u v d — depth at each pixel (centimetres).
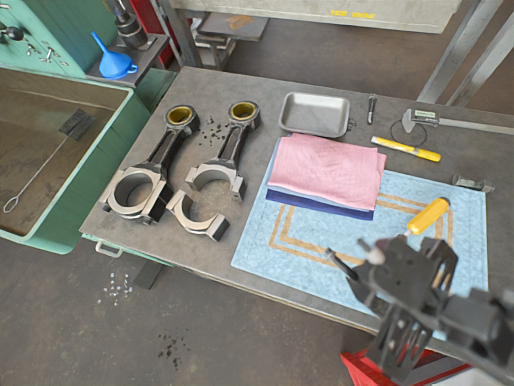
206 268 51.7
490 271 47.1
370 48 207.4
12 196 73.7
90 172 65.8
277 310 127.6
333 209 53.5
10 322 135.8
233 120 63.2
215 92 73.9
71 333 130.9
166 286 137.3
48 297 140.0
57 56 71.9
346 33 218.3
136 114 76.1
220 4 94.1
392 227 51.8
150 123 70.6
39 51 72.5
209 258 52.5
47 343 129.7
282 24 231.5
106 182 71.3
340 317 45.8
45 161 78.5
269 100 70.7
